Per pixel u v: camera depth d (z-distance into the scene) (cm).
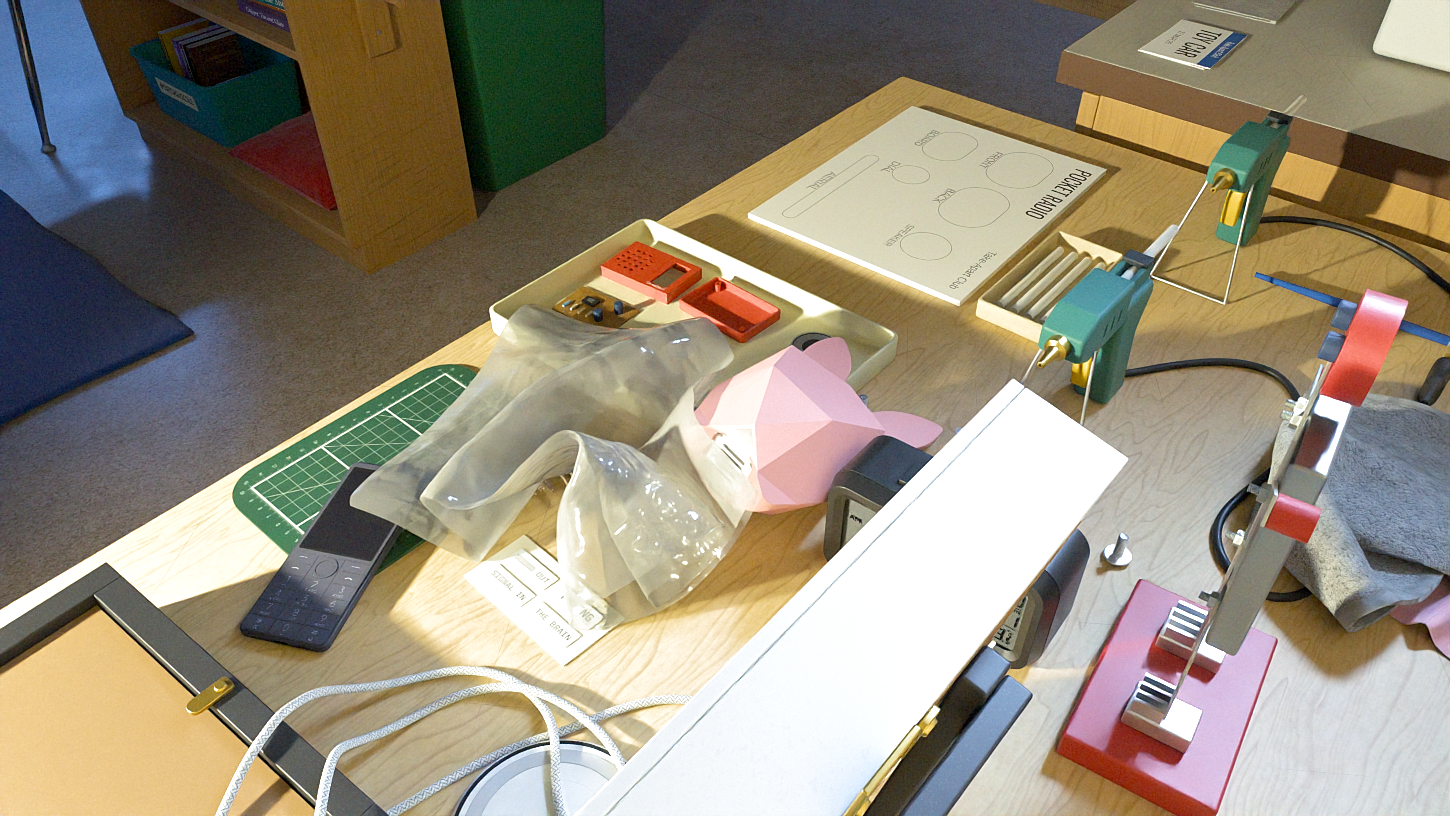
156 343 198.5
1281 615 60.5
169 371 193.7
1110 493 67.7
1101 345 65.0
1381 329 38.2
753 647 27.7
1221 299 83.5
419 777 52.9
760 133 263.6
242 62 245.0
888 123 104.7
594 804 24.4
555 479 68.5
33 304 208.0
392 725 53.7
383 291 212.7
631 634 59.4
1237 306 82.9
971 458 33.3
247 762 48.0
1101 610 60.7
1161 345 79.1
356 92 196.6
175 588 61.7
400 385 75.0
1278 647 58.9
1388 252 88.6
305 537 63.2
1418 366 77.4
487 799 51.2
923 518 31.4
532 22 226.9
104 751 49.6
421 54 203.9
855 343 78.6
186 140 241.4
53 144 258.3
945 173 97.3
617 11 322.5
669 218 92.3
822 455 59.8
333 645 58.8
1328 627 59.9
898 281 85.3
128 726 50.6
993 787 52.6
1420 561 60.5
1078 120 107.4
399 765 53.4
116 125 265.9
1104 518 66.1
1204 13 111.7
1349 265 87.2
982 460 33.3
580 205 237.7
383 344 199.8
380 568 62.5
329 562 61.7
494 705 56.0
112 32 242.9
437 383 75.2
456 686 56.8
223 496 67.3
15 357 195.8
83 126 265.4
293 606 59.6
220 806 46.8
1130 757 51.8
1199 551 64.1
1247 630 45.4
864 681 27.7
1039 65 294.2
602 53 247.5
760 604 61.0
